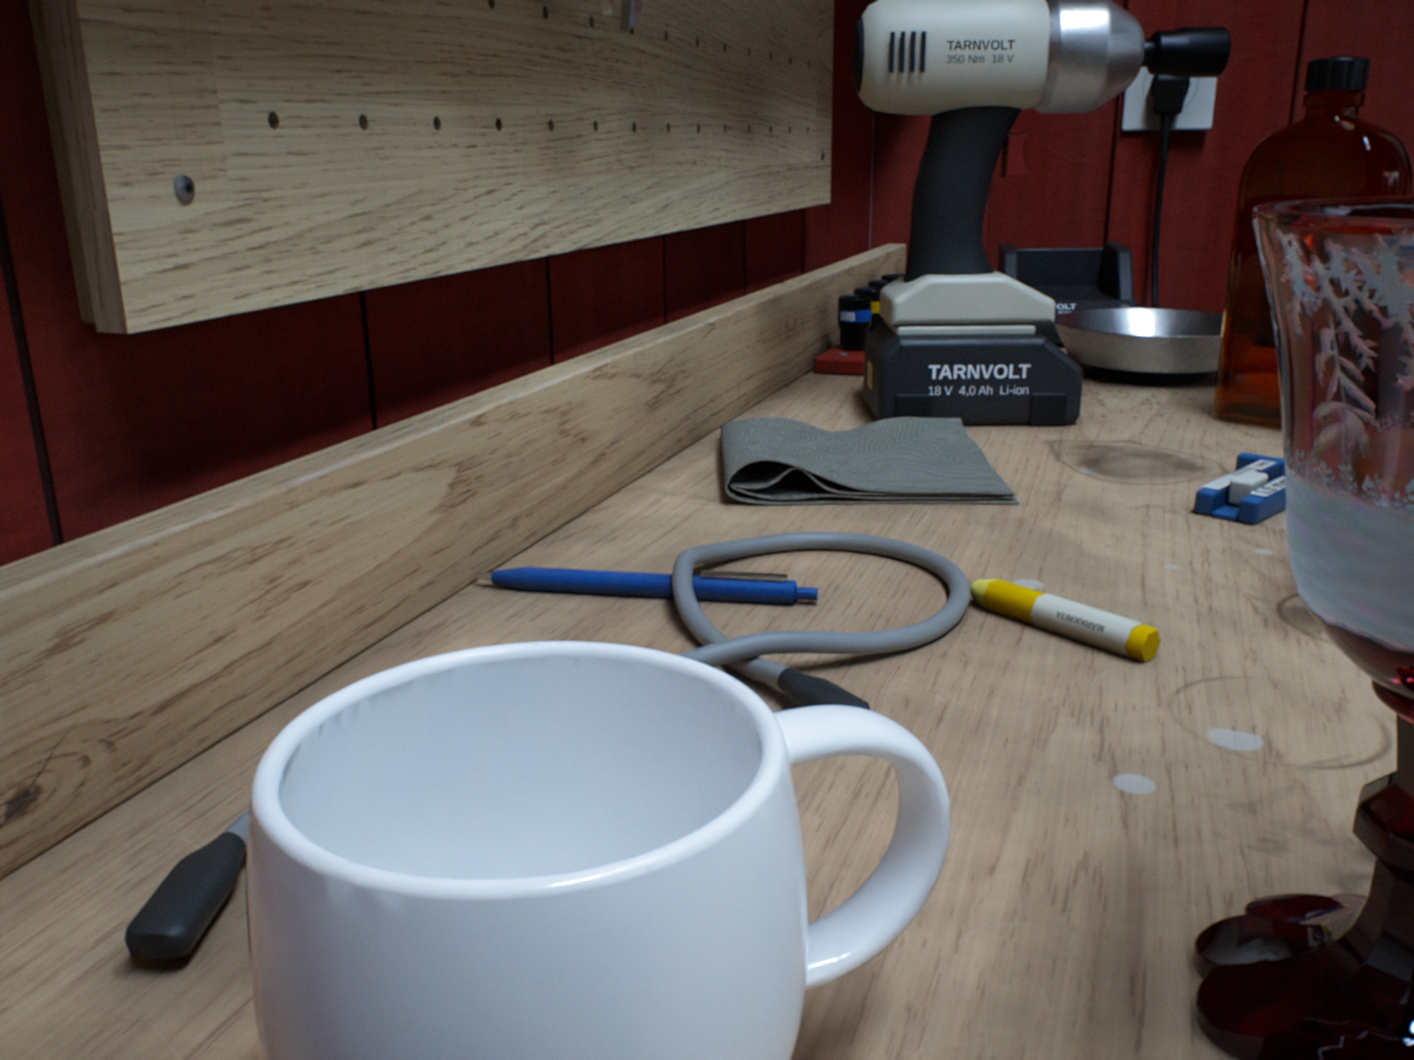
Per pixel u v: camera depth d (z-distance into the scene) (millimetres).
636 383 638
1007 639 440
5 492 356
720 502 611
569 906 156
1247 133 1206
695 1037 167
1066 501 606
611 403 611
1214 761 352
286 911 166
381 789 224
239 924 283
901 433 709
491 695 230
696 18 743
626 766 237
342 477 412
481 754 235
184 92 369
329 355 489
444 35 494
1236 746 361
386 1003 158
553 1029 158
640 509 600
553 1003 157
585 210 628
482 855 242
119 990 261
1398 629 198
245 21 390
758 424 704
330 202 437
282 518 386
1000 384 755
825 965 222
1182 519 575
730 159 823
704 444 728
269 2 399
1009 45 703
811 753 206
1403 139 1162
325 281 439
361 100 448
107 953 273
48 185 360
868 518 582
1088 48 703
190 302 379
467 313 583
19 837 304
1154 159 1228
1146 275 1263
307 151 423
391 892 156
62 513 376
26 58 349
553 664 230
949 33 702
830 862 305
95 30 337
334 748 209
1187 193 1240
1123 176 1243
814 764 353
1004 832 317
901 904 225
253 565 375
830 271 998
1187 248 1255
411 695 221
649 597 484
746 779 215
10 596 295
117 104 346
